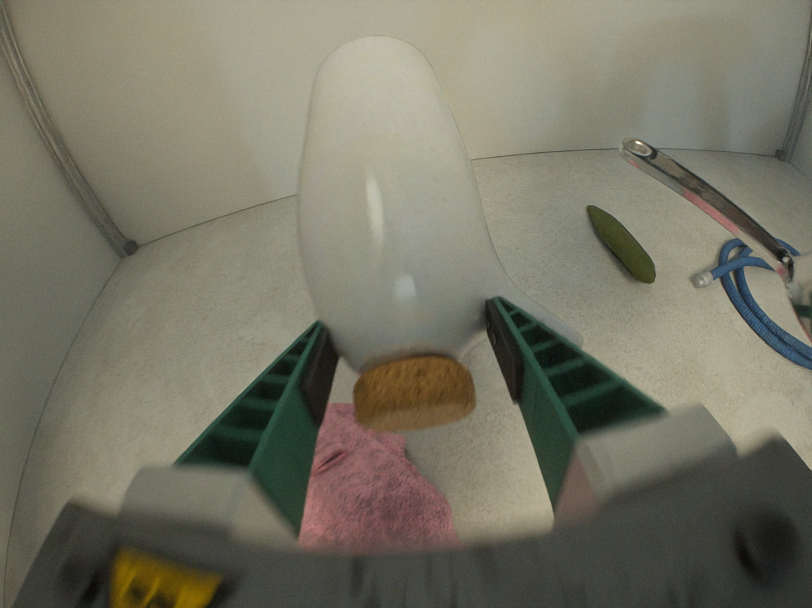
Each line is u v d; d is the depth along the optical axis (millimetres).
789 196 435
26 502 255
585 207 478
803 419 198
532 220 474
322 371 86
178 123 493
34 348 390
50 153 419
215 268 536
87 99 392
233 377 375
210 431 58
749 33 334
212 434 58
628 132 570
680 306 332
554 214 476
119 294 564
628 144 102
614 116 546
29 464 304
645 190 491
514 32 437
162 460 308
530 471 259
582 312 355
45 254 433
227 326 434
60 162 447
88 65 343
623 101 520
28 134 345
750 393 242
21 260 369
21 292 368
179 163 555
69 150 454
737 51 377
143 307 510
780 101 430
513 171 575
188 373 390
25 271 380
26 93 297
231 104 491
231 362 391
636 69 465
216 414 343
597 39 432
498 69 490
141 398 373
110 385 398
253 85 473
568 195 504
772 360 254
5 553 178
